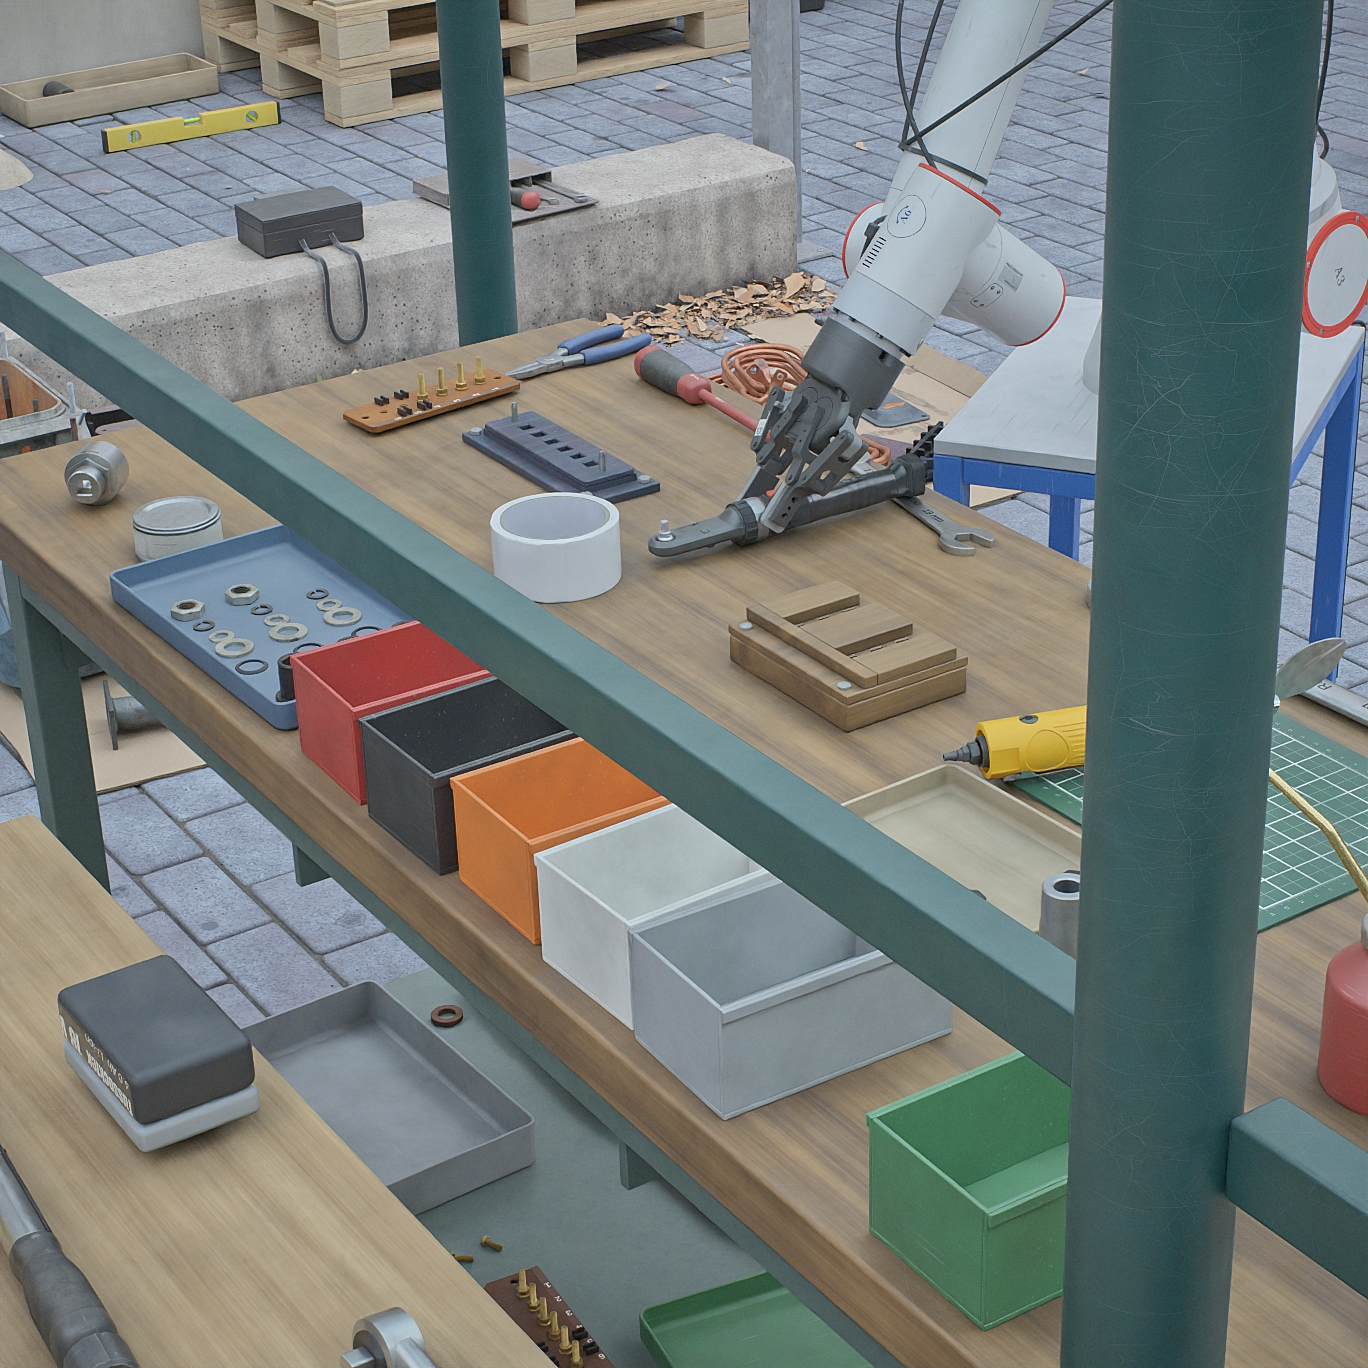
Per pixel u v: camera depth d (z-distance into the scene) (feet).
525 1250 8.302
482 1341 4.601
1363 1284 3.465
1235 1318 4.594
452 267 16.820
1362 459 15.203
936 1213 4.612
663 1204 8.484
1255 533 3.221
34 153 21.645
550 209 17.133
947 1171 4.873
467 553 7.512
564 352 8.838
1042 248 18.729
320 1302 4.703
